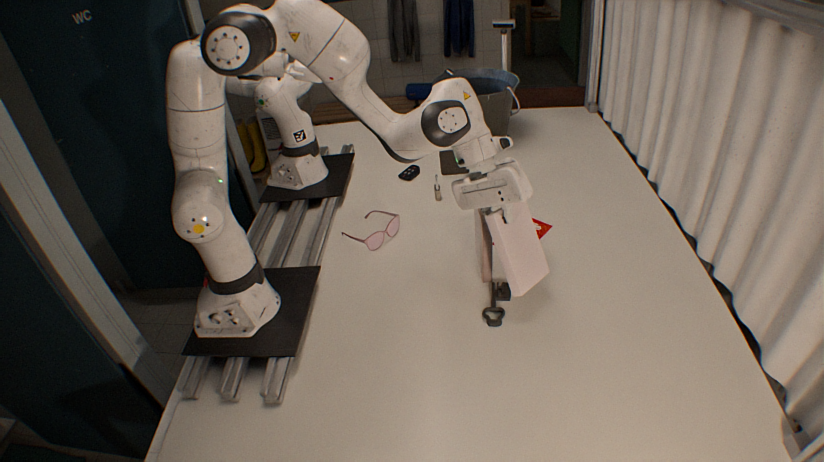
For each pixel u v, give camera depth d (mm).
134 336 1125
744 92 830
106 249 2269
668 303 993
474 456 768
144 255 2135
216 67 631
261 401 899
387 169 1618
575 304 1028
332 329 1044
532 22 5254
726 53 875
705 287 1015
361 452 794
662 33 1187
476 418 829
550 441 773
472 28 2836
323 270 1215
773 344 779
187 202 741
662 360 874
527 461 748
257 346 961
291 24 663
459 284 1122
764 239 821
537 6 5734
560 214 1307
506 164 870
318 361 973
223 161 851
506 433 797
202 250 860
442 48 3062
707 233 1053
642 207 1295
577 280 1088
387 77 3218
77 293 922
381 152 1730
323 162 1531
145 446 1396
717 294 991
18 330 994
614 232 1217
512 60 5221
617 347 917
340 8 2901
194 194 754
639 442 742
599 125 1755
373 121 871
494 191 910
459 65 3136
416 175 1552
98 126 1665
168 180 1848
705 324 928
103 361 1052
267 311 1014
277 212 1458
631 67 1471
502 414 830
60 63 1471
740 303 922
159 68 1523
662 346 901
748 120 839
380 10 2905
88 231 2189
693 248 1424
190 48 669
